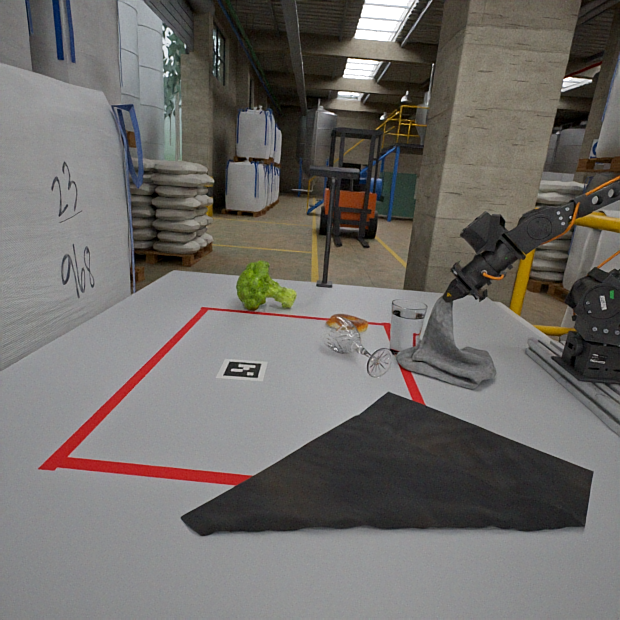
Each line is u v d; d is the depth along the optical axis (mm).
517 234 825
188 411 693
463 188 1709
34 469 538
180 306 1213
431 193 1834
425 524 489
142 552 435
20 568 408
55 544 436
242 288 1188
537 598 420
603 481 604
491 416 754
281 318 1181
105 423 644
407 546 468
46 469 539
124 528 462
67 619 366
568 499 560
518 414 769
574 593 429
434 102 1896
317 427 678
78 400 699
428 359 911
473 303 1502
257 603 393
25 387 725
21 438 594
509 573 445
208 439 626
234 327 1084
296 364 899
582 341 852
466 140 1656
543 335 1227
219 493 523
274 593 404
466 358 893
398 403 770
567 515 508
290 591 407
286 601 397
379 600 405
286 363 900
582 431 729
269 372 853
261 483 542
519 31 1547
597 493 578
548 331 1843
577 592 430
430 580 430
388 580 426
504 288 1829
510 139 1654
